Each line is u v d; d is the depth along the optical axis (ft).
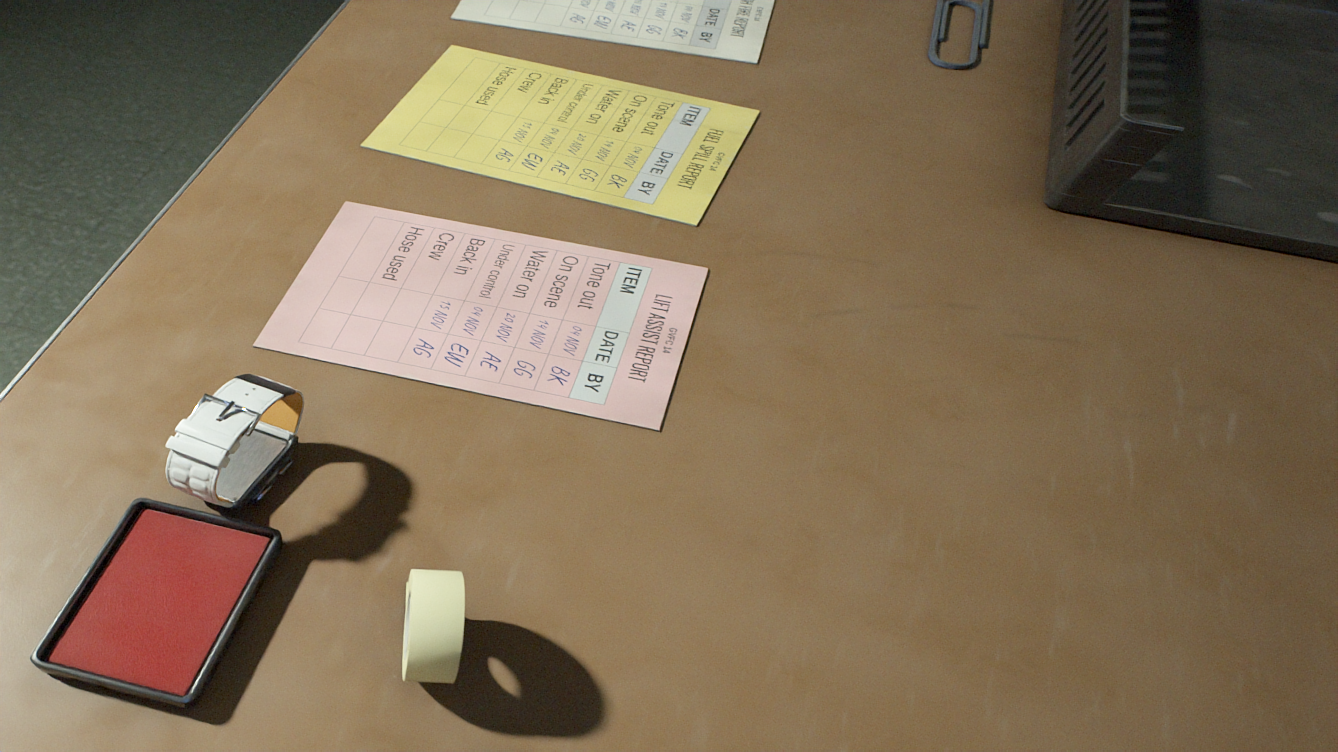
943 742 1.157
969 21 2.041
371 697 1.178
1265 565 1.302
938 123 1.841
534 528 1.318
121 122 5.678
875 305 1.566
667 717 1.169
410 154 1.758
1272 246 1.639
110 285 1.567
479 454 1.387
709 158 1.764
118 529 1.256
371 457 1.381
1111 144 1.554
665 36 1.984
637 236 1.651
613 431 1.414
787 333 1.529
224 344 1.499
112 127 5.650
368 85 1.883
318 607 1.246
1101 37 1.762
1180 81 1.907
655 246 1.637
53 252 5.054
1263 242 1.636
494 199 1.699
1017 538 1.320
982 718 1.174
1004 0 2.089
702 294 1.575
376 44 1.962
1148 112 1.848
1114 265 1.627
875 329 1.536
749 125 1.820
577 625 1.237
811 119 1.842
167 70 5.976
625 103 1.854
